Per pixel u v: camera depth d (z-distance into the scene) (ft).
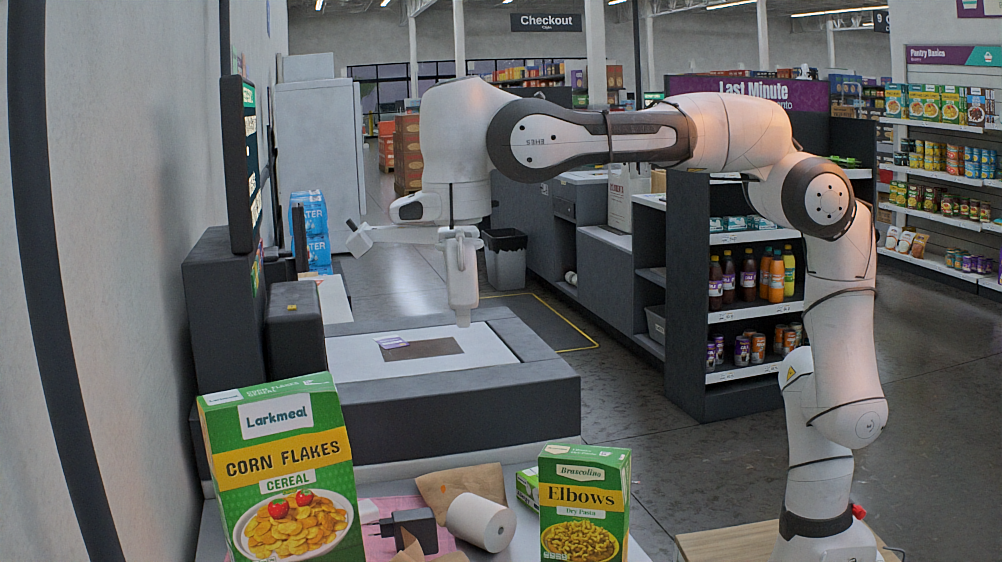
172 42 4.747
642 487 8.768
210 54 7.053
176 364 4.297
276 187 24.762
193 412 4.188
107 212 2.956
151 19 3.967
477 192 3.221
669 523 7.929
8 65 1.430
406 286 18.933
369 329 5.732
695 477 8.903
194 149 5.796
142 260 3.619
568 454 3.349
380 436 4.399
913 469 8.410
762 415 10.507
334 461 3.397
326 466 3.379
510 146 2.897
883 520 7.408
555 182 16.261
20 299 1.852
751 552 4.229
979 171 15.696
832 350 3.461
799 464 3.730
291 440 3.270
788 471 3.856
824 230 3.176
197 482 4.419
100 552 1.707
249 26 13.410
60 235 2.280
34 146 1.487
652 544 7.550
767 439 9.738
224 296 4.165
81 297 2.486
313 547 3.409
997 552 6.321
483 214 3.262
